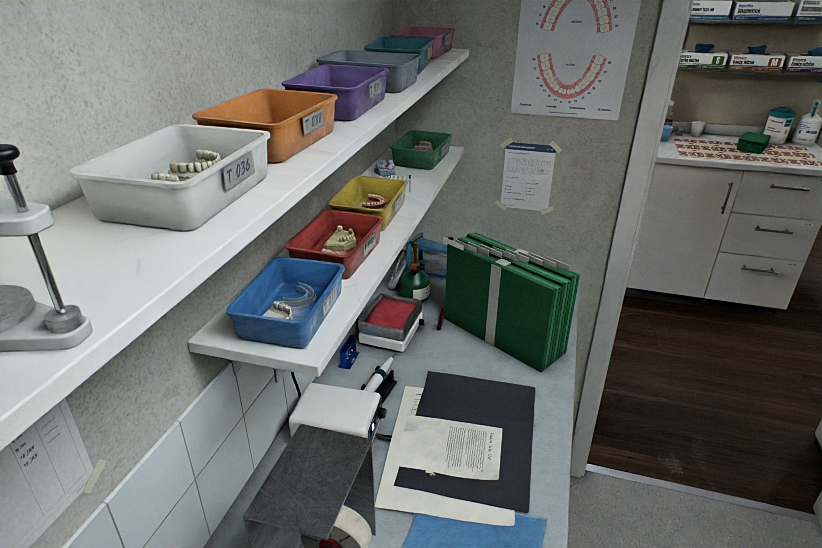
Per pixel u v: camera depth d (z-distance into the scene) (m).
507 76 1.589
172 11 0.742
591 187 1.674
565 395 1.324
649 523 2.061
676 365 2.834
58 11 0.586
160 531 0.863
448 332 1.538
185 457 0.896
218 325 0.899
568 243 1.780
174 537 0.900
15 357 0.389
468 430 1.223
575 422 2.119
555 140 1.637
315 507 0.747
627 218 1.676
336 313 0.929
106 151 0.668
